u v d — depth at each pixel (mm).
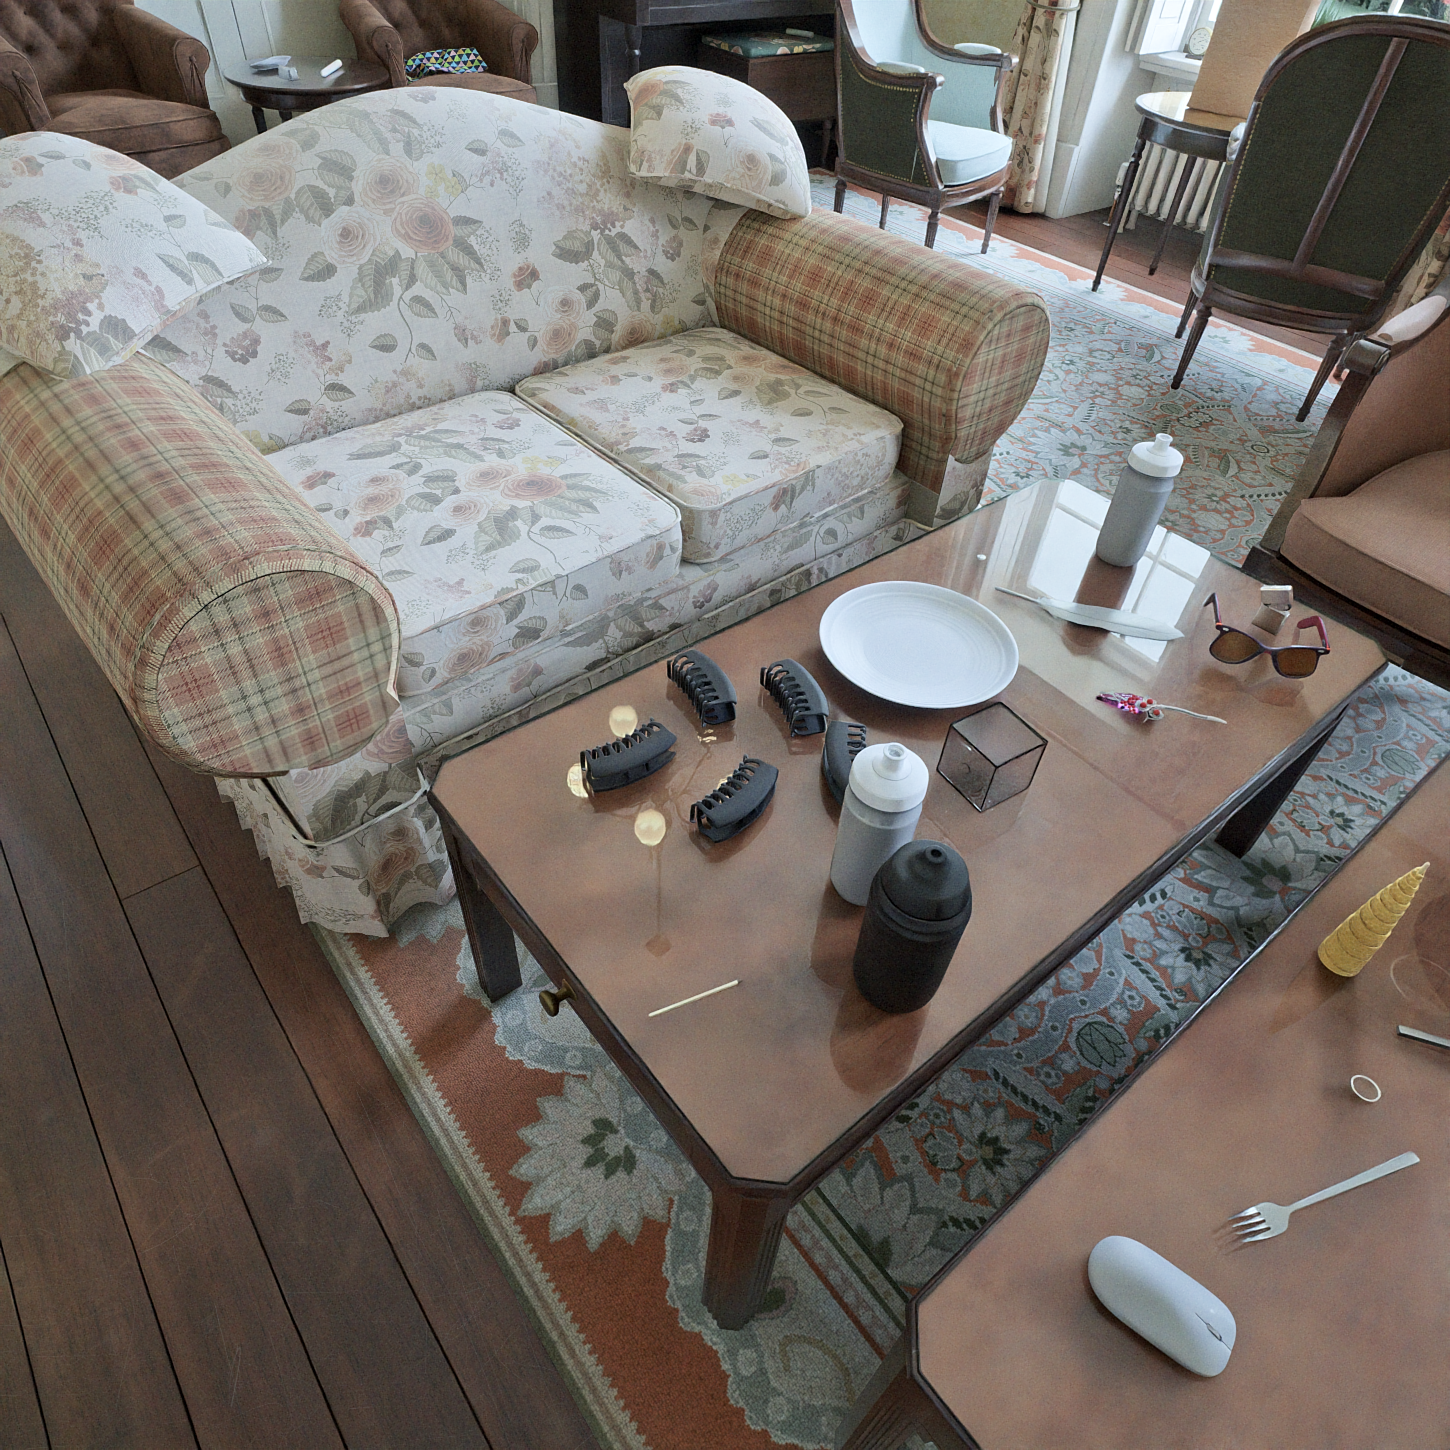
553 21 4088
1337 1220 780
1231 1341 697
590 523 1457
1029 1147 1245
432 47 3962
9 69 2900
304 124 1527
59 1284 1078
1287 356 3209
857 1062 855
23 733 1676
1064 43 3780
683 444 1642
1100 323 3329
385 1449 988
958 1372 689
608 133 1855
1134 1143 816
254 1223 1134
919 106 3128
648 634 1590
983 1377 688
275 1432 993
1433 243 3105
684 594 1600
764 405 1758
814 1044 865
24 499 1152
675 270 1981
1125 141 4183
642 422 1692
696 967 916
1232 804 1124
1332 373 3127
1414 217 2401
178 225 1324
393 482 1495
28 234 1221
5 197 1232
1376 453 1778
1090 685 1249
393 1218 1146
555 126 1758
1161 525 2381
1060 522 1537
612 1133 1228
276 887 1475
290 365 1569
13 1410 994
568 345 1884
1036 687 1240
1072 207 4218
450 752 1413
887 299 1734
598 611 1488
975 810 1080
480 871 1065
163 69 3264
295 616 1043
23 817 1544
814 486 1673
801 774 1106
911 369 1722
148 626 959
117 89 3326
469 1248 1127
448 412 1686
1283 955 963
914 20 3465
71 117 3049
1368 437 1716
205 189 1466
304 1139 1206
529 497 1487
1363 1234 773
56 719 1704
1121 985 1427
